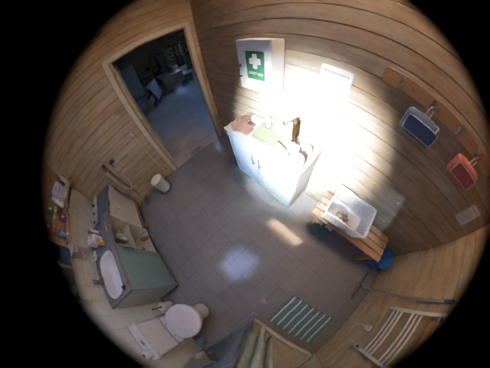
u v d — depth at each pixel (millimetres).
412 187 687
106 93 699
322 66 667
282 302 1201
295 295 1239
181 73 3934
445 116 289
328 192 1415
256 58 782
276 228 1673
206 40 1050
